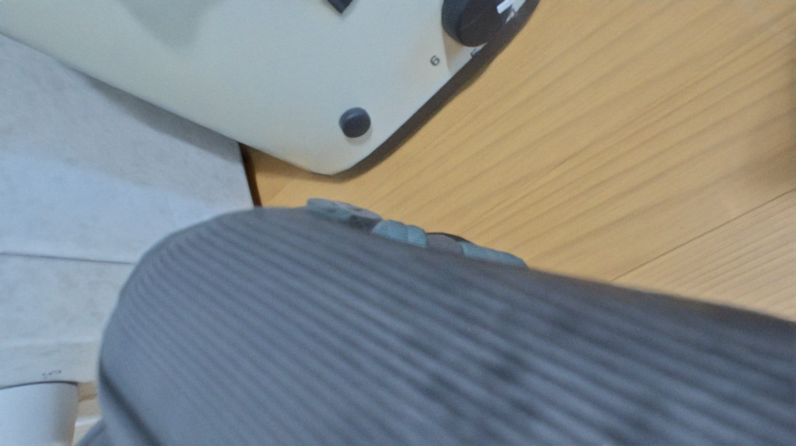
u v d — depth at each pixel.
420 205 0.164
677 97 0.117
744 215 0.102
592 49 0.136
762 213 0.100
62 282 0.119
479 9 0.116
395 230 0.062
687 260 0.107
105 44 0.094
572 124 0.134
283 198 0.221
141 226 0.150
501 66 0.156
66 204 0.132
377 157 0.171
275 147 0.149
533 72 0.147
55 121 0.147
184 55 0.102
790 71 0.103
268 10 0.100
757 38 0.109
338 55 0.120
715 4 0.117
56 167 0.137
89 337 0.117
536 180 0.137
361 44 0.120
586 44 0.137
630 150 0.122
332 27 0.112
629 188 0.120
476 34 0.124
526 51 0.150
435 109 0.162
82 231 0.131
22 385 0.125
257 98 0.121
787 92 0.103
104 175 0.150
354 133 0.145
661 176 0.115
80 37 0.091
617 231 0.119
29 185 0.126
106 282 0.129
